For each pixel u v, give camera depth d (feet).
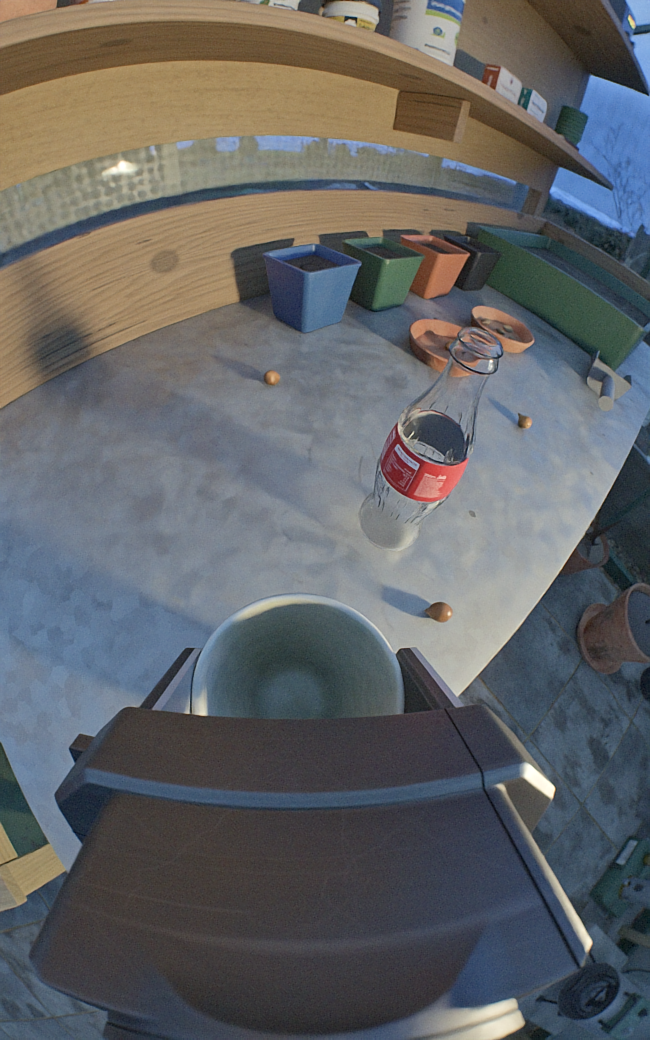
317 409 1.126
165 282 1.184
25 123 0.407
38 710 0.611
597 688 3.281
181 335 1.324
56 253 0.810
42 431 1.025
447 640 0.779
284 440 1.048
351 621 0.447
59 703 0.630
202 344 1.290
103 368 1.202
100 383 1.155
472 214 1.751
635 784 2.568
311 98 0.801
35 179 27.553
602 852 2.164
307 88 0.753
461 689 0.721
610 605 3.272
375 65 0.545
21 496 0.890
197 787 0.168
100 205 18.817
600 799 2.547
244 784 0.174
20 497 0.888
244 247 1.258
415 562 0.877
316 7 0.405
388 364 1.291
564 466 1.108
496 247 1.723
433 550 0.897
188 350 1.267
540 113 0.884
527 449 1.127
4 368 0.978
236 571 0.834
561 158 1.243
